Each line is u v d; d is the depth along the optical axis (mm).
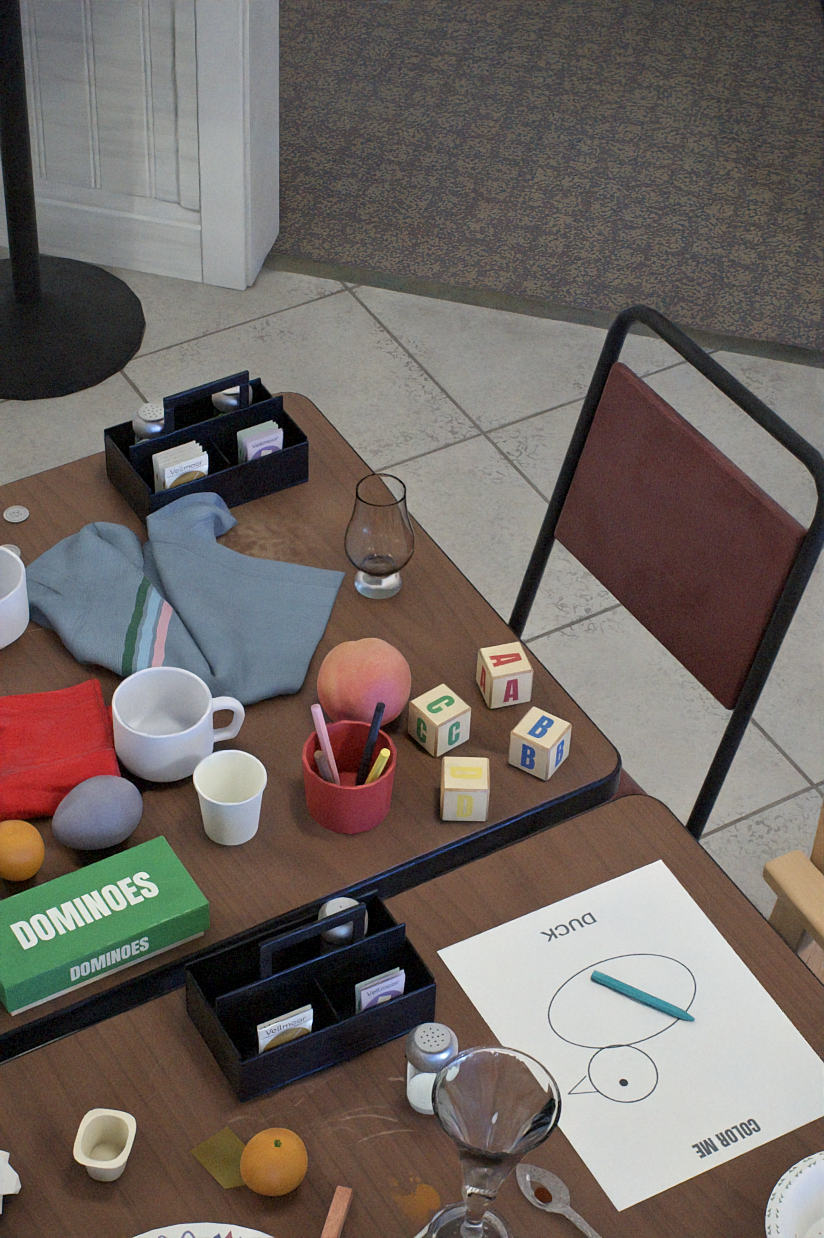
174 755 2146
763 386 3818
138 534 2409
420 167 4203
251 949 1992
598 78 4424
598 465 2617
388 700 2194
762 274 4023
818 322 3937
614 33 4535
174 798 2169
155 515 2385
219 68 3671
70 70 3750
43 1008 2003
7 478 3601
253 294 3934
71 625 2280
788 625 2442
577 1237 1871
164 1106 1941
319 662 2295
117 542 2377
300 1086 1959
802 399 3799
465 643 2319
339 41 4480
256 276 3966
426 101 4349
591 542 2646
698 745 3275
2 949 1991
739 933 2086
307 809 2166
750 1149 1932
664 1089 1970
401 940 1994
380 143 4250
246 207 3847
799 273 4029
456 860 2160
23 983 1972
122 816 2092
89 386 3752
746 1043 2004
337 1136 1927
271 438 2422
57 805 2138
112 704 2154
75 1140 1878
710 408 3775
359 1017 1949
